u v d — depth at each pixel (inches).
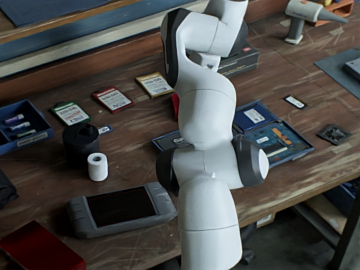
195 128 63.30
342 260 103.98
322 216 106.39
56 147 83.38
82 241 75.15
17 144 82.39
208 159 63.70
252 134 84.52
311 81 91.29
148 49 92.75
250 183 63.76
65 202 78.34
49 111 87.04
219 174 63.46
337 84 91.03
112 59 90.92
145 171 81.34
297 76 91.83
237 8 72.88
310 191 80.02
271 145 83.37
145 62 92.97
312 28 97.94
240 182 63.79
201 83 65.79
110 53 89.98
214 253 60.81
